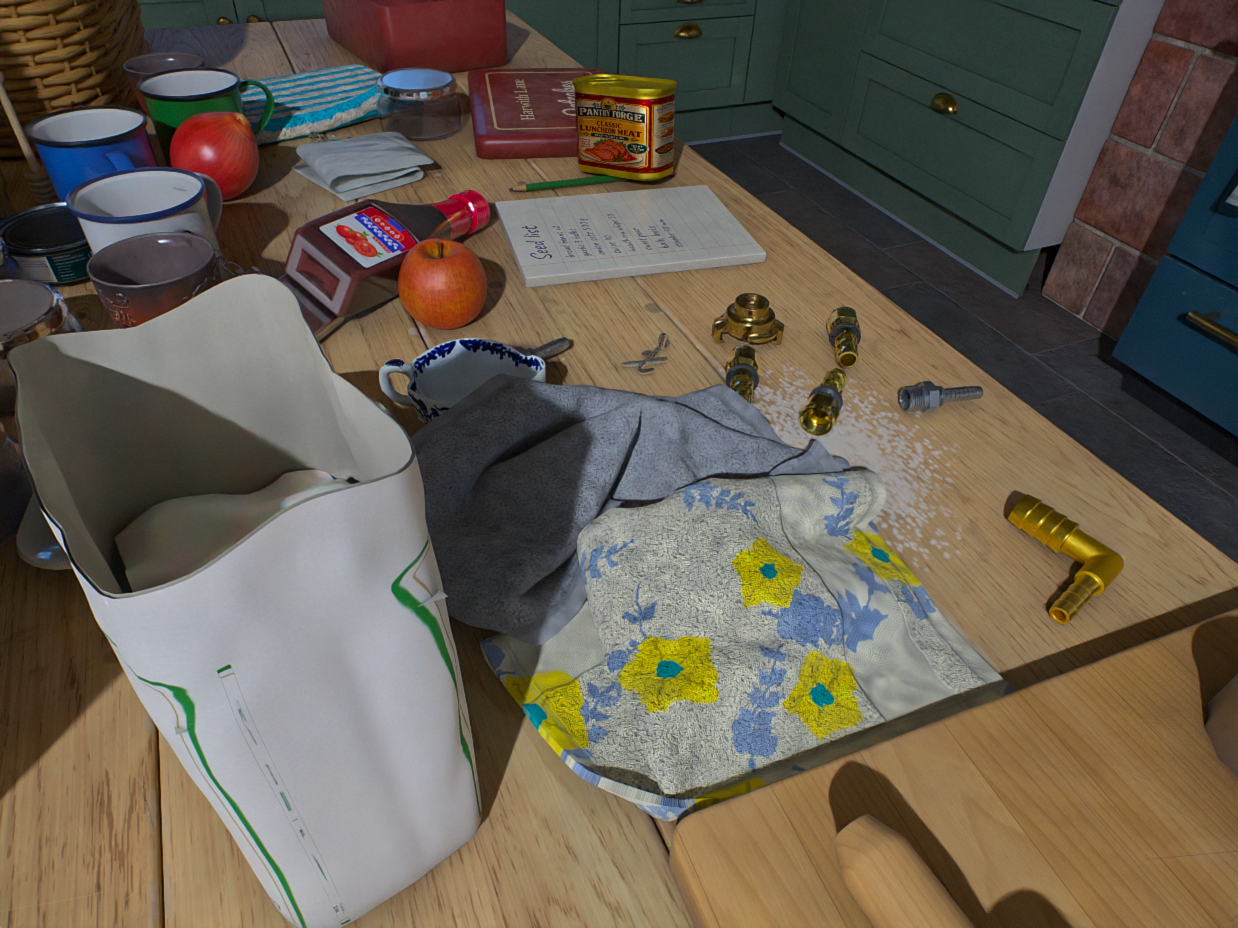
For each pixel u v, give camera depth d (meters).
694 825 0.310
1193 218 1.615
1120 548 0.461
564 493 0.431
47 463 0.209
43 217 0.646
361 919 0.301
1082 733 0.346
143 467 0.275
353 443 0.258
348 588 0.202
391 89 0.848
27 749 0.345
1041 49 1.939
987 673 0.387
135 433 0.267
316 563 0.192
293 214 0.734
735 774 0.344
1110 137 1.984
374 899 0.291
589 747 0.349
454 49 1.040
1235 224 1.545
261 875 0.263
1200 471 1.725
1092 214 2.069
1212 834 0.315
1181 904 0.295
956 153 2.247
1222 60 1.718
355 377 0.553
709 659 0.358
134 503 0.280
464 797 0.294
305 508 0.181
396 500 0.202
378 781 0.253
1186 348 1.692
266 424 0.294
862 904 0.265
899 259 2.402
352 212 0.594
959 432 0.535
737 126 3.062
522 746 0.355
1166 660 0.377
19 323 0.493
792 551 0.403
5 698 0.362
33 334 0.492
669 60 2.731
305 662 0.206
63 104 0.785
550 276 0.652
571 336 0.602
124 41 0.891
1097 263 2.089
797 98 2.804
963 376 0.584
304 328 0.254
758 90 2.932
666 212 0.749
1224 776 0.334
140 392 0.260
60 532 0.185
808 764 0.347
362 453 0.254
